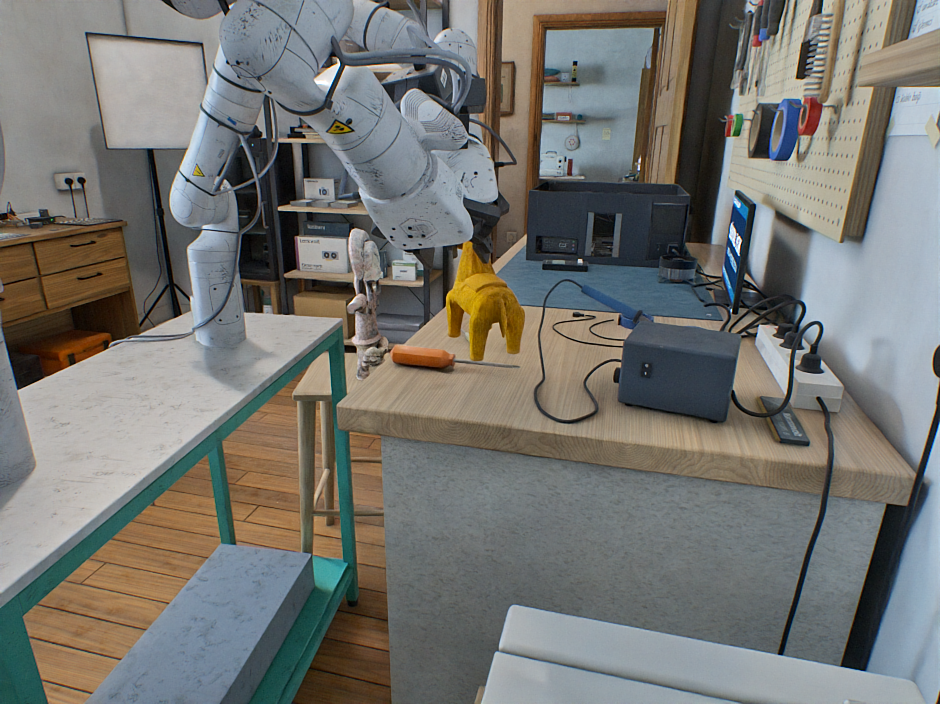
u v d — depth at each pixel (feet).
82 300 9.908
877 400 2.684
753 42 4.960
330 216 12.318
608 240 6.304
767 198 4.661
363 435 8.741
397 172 1.845
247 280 11.817
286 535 6.542
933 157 2.398
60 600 5.591
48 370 9.999
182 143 10.587
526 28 15.645
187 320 4.608
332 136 1.694
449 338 3.601
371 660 5.001
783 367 2.948
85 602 5.571
